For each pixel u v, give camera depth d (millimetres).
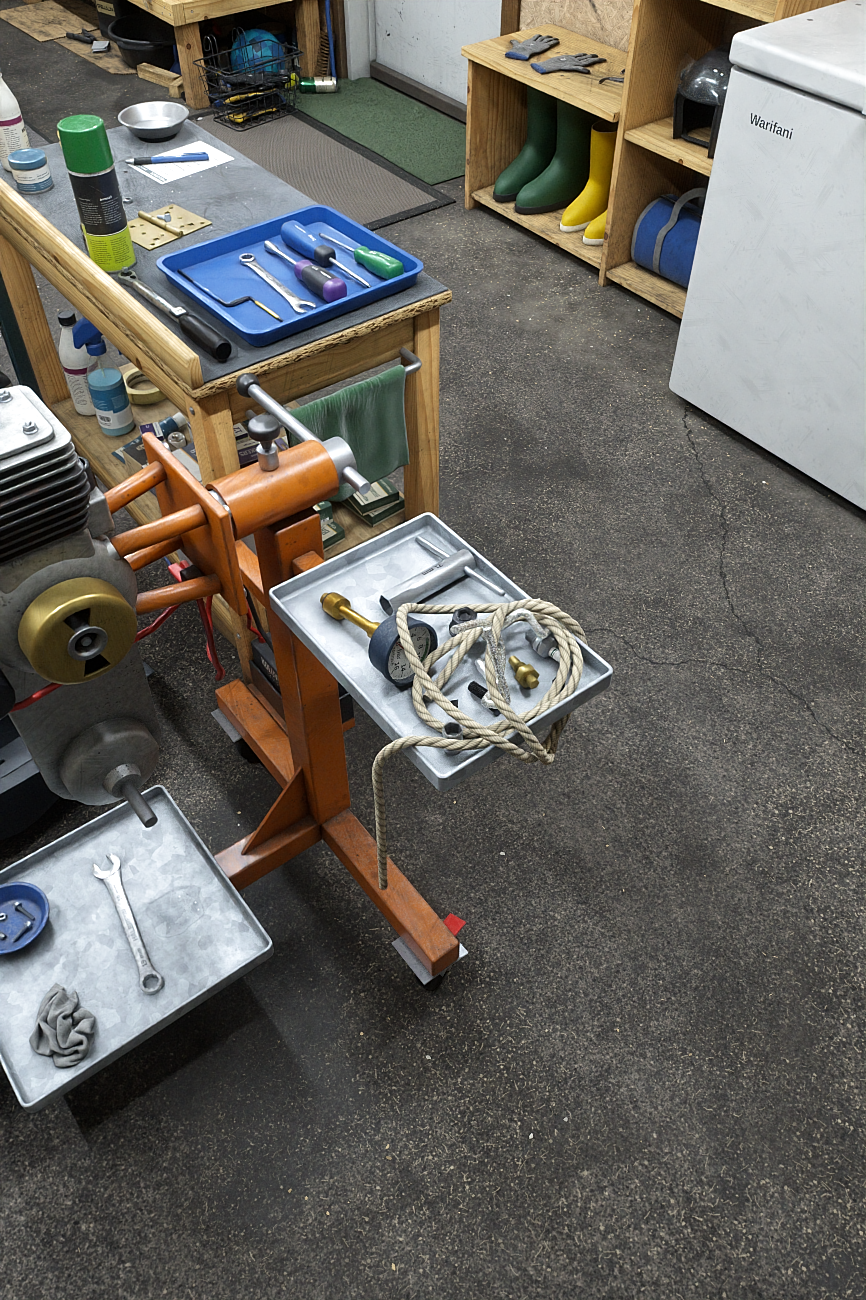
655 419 2573
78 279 1470
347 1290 1297
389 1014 1539
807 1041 1511
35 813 1656
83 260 1434
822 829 1759
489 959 1598
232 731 1745
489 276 3068
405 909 1465
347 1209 1360
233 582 1048
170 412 2027
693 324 2423
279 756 1648
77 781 1233
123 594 1012
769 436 2391
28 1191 1375
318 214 1580
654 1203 1365
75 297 1576
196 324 1338
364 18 4026
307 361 1404
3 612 940
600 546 2250
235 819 1773
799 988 1566
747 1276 1308
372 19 4037
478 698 1016
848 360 2126
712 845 1737
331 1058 1495
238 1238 1337
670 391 2657
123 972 1395
